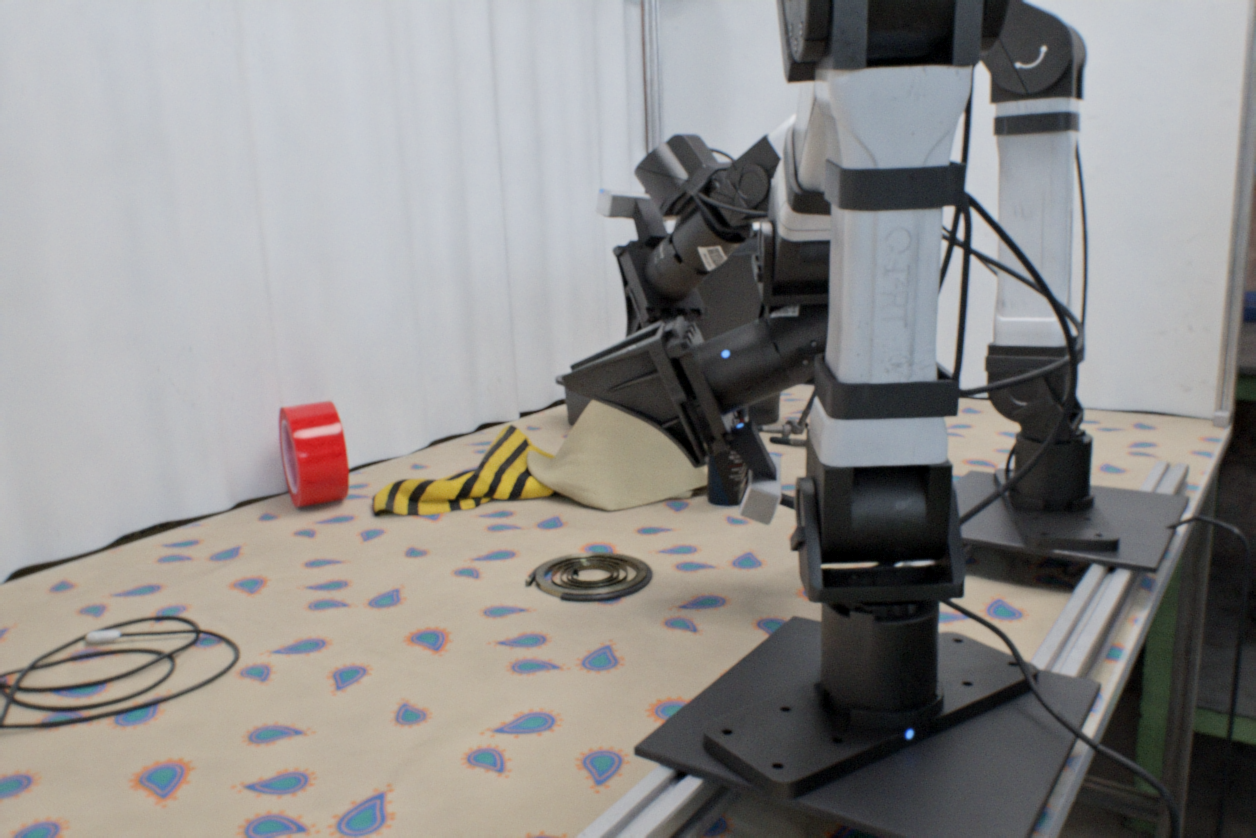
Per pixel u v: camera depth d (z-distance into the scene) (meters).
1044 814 0.535
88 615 0.846
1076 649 0.650
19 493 0.956
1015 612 0.780
